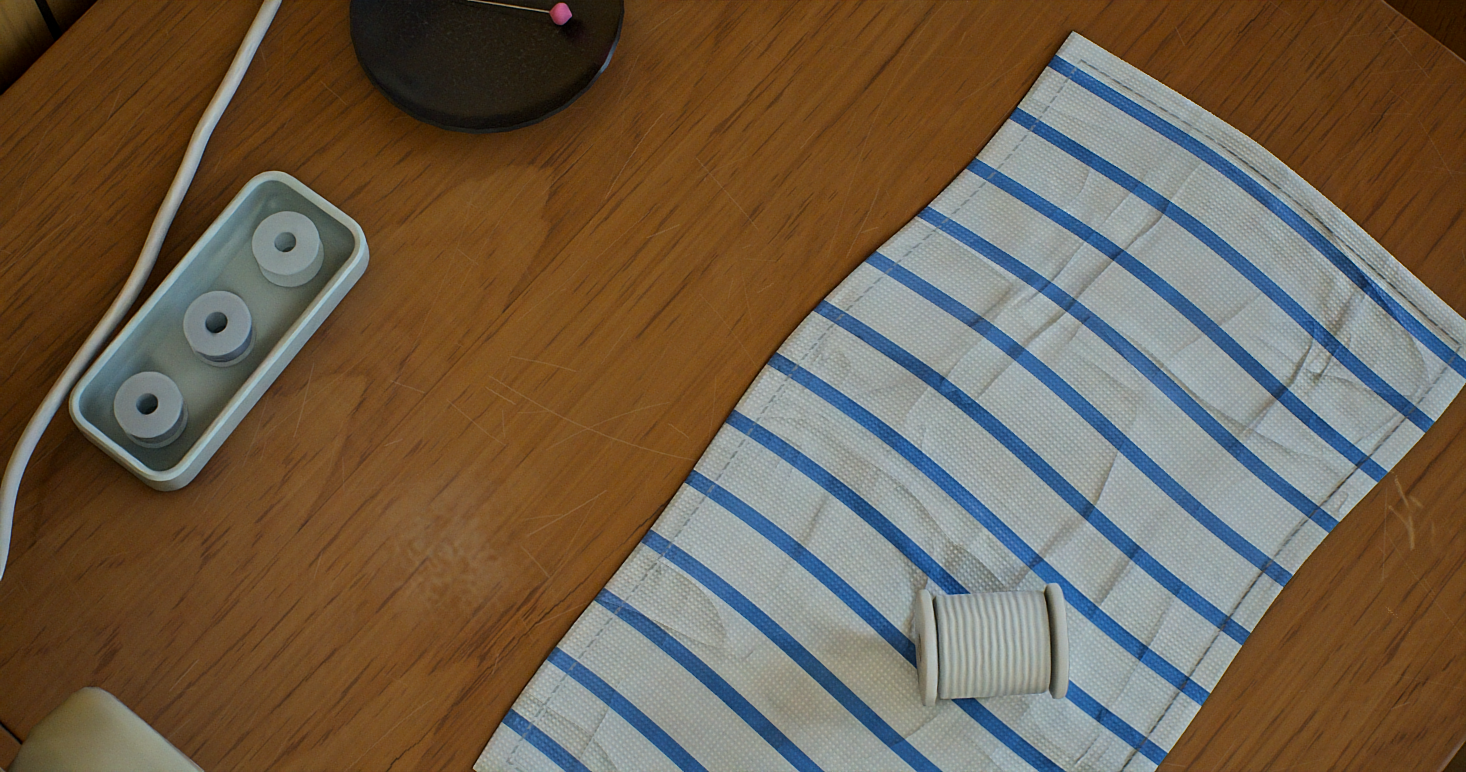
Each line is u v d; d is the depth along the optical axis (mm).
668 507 822
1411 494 825
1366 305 845
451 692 803
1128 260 851
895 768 795
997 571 816
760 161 863
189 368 835
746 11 881
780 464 827
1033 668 777
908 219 856
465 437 831
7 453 828
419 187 860
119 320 833
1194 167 861
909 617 811
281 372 838
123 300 834
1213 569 816
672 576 814
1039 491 825
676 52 876
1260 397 835
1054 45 878
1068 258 851
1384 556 819
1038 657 776
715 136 866
